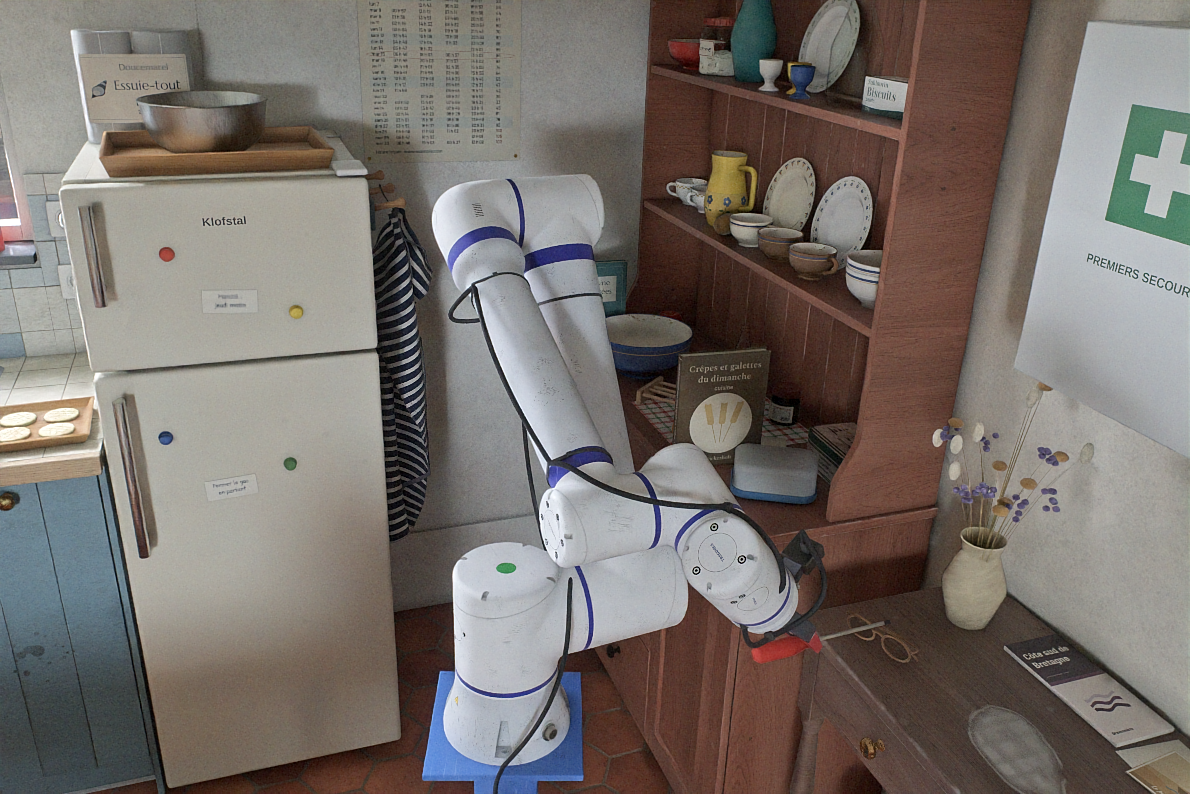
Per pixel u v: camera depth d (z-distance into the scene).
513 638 1.444
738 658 1.965
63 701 2.177
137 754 2.289
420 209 2.608
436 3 2.425
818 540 1.914
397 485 2.441
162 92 2.145
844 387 2.217
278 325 1.986
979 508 1.881
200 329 1.938
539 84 2.585
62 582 2.073
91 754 2.250
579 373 1.560
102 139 1.987
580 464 1.265
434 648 2.890
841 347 2.211
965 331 1.836
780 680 2.028
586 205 1.596
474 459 2.947
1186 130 1.214
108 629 2.147
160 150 2.066
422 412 2.420
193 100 2.080
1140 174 1.282
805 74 1.974
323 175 1.966
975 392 1.857
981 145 1.689
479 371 2.843
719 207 2.419
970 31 1.597
